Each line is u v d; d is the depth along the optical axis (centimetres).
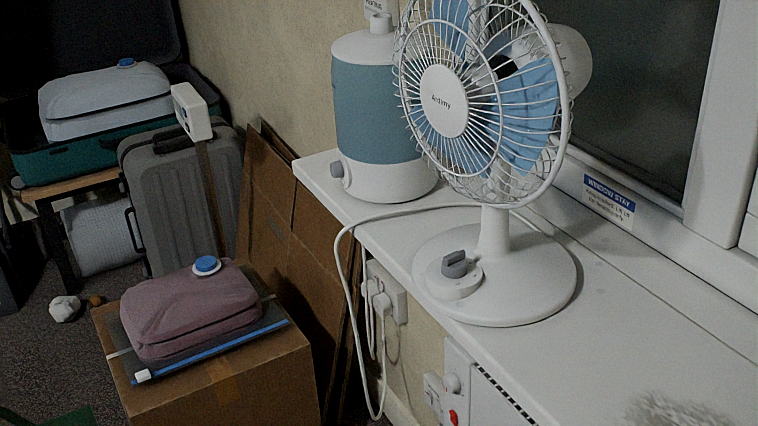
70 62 265.8
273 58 190.8
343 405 196.0
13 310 236.4
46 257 264.3
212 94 247.0
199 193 218.8
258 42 198.1
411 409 177.6
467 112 73.1
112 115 231.2
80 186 225.2
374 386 193.4
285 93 190.7
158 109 237.7
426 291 89.1
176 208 217.5
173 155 210.0
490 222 87.7
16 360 217.6
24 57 257.9
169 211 216.8
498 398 113.1
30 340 225.2
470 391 121.9
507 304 85.5
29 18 254.3
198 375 151.9
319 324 182.1
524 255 91.2
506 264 89.3
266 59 196.3
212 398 151.5
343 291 169.5
